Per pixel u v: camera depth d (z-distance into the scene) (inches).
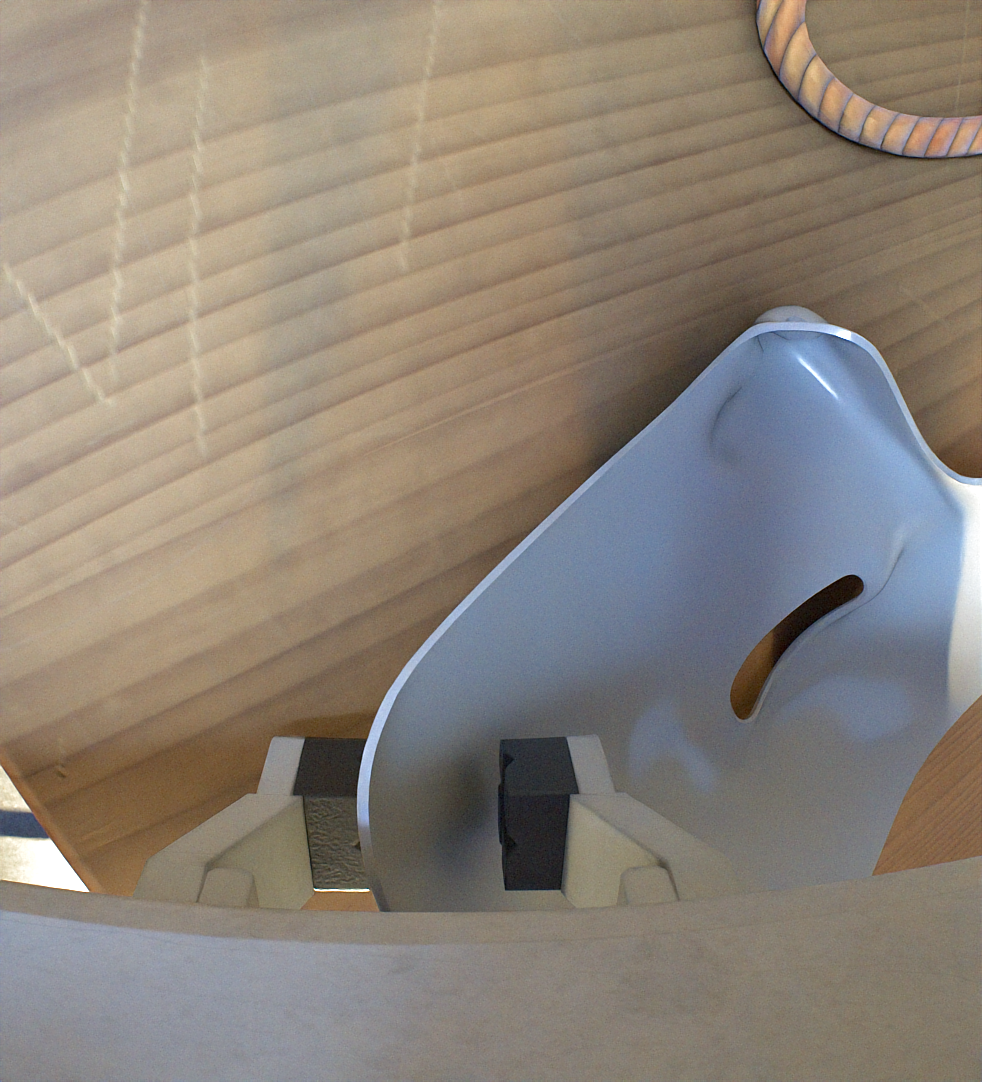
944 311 6.85
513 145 4.65
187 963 2.79
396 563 5.21
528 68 4.52
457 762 5.00
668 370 5.65
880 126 5.40
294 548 4.89
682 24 4.83
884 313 6.47
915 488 6.15
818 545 6.03
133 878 5.08
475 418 5.13
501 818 5.04
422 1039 2.55
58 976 2.62
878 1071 2.28
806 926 2.99
